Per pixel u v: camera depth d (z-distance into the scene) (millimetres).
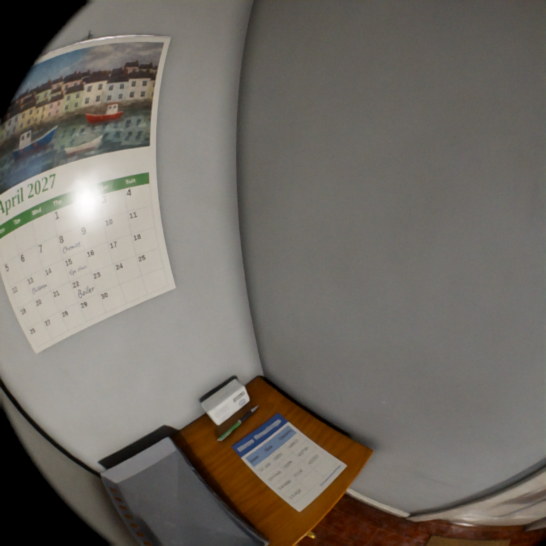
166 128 219
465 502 255
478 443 213
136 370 254
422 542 301
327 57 185
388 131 187
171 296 305
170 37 134
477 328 191
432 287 213
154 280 267
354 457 336
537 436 140
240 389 425
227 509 169
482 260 172
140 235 234
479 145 141
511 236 148
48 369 96
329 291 303
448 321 211
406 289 232
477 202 160
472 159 150
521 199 132
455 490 267
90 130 119
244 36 231
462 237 179
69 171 114
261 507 212
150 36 108
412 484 354
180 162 260
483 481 212
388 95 171
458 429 233
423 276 216
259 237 362
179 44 158
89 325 175
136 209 219
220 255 373
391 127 184
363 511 560
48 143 67
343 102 201
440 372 233
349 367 331
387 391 298
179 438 314
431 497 330
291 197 291
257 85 260
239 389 424
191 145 264
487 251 167
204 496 200
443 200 180
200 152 281
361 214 238
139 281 245
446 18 91
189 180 283
